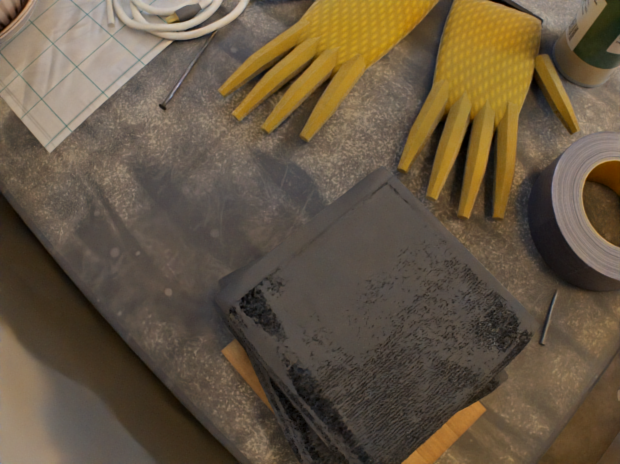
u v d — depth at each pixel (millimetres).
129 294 388
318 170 413
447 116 409
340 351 277
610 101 427
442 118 414
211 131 426
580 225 345
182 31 456
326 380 271
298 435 284
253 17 460
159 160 420
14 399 341
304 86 405
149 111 434
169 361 372
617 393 1019
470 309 282
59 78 447
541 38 447
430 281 289
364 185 312
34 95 443
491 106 401
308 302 287
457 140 389
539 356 366
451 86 408
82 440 377
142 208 408
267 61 422
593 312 374
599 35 368
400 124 423
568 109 402
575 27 392
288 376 275
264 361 281
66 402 409
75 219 407
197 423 666
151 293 388
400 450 255
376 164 413
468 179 384
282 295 288
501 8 433
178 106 434
